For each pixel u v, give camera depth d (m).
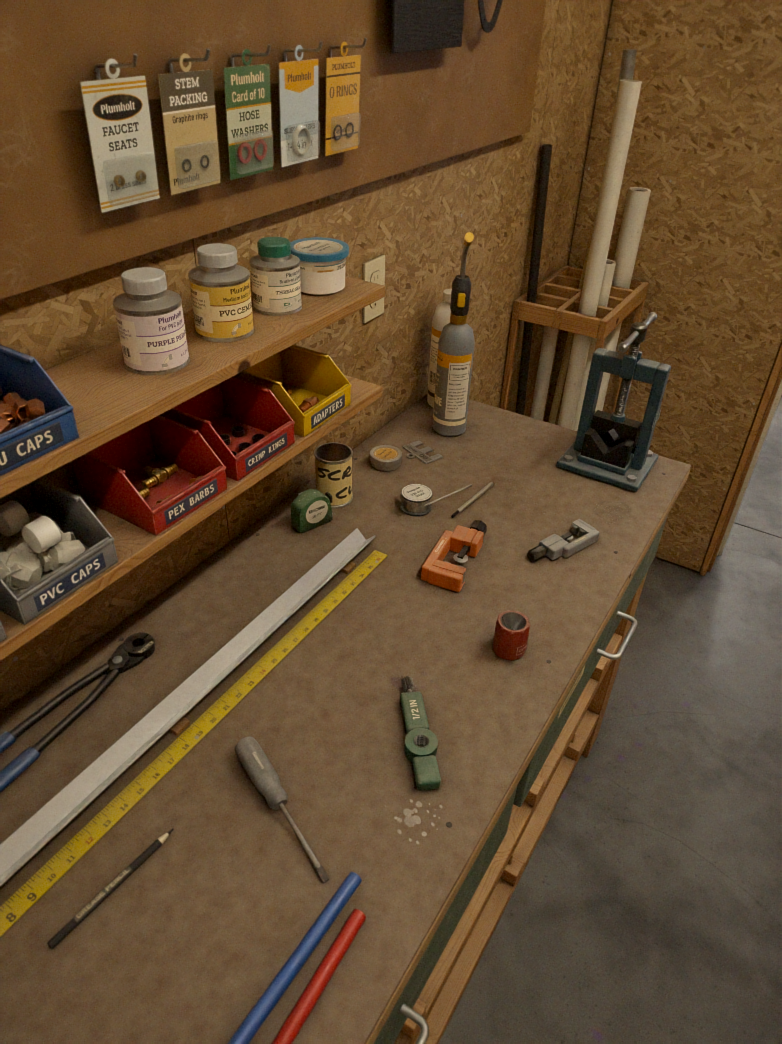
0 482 0.687
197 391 0.871
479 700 1.033
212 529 1.254
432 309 1.673
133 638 1.087
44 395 0.747
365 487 1.453
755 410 2.278
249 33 0.944
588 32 1.900
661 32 1.936
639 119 2.059
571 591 1.224
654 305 2.283
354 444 1.574
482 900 1.230
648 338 2.342
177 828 0.866
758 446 2.455
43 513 0.897
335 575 1.238
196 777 0.921
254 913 0.790
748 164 1.977
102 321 0.924
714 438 2.387
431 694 1.039
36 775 0.916
